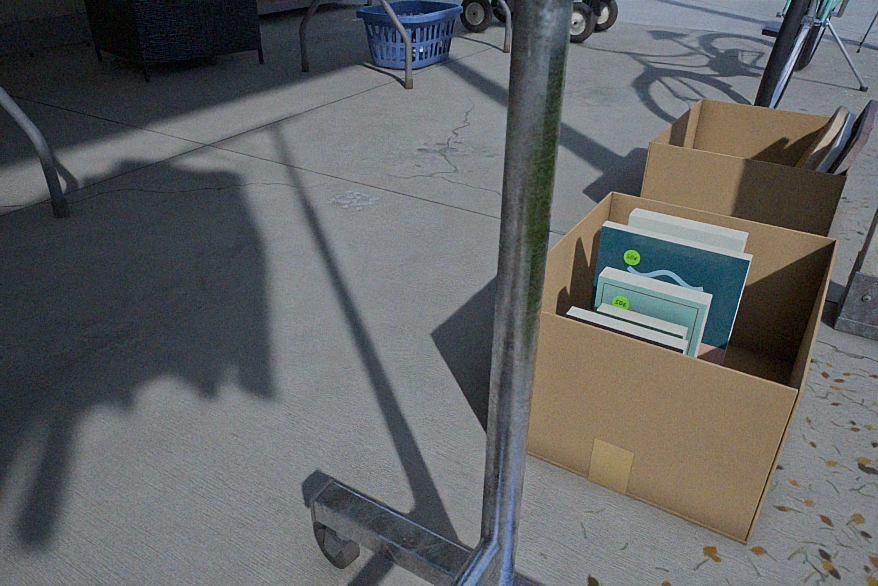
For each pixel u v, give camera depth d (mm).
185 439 900
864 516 799
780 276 1003
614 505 810
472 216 1536
